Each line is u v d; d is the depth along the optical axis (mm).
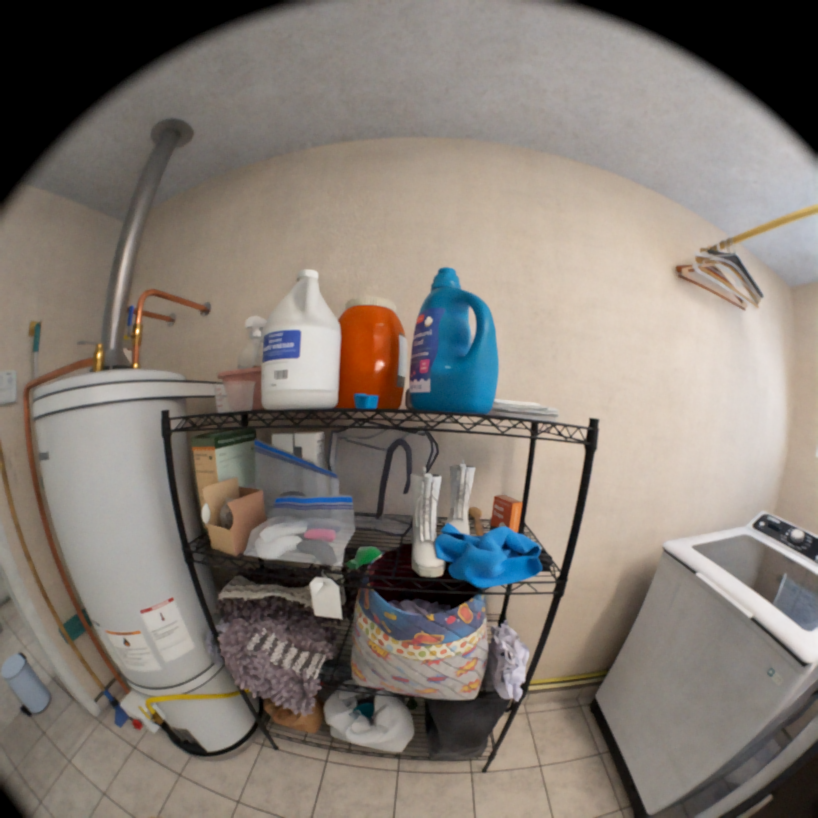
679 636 691
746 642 426
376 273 743
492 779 824
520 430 885
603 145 426
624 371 811
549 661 1182
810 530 684
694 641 620
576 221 653
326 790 732
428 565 564
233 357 816
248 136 398
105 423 405
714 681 491
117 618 480
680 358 778
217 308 758
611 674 1013
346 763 868
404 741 830
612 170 536
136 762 516
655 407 840
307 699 608
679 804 485
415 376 548
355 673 655
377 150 574
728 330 713
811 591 429
